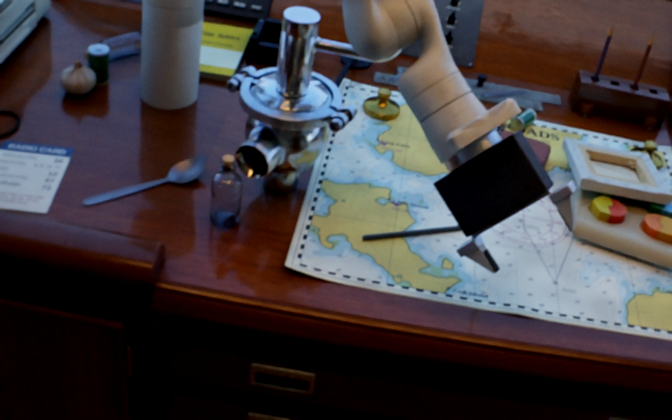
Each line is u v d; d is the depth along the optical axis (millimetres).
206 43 1434
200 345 1020
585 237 1225
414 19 942
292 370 1041
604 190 1275
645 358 1067
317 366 1040
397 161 1297
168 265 1005
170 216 1077
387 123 1378
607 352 1061
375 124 1368
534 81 1610
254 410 1088
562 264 1185
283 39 1041
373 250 1119
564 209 940
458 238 1180
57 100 1222
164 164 1160
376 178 1250
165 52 1212
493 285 1116
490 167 948
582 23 1655
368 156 1291
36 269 972
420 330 1023
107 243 966
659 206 1298
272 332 999
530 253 1188
